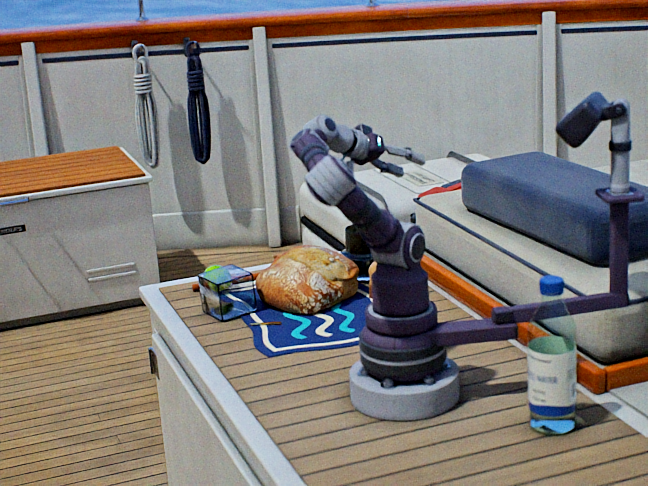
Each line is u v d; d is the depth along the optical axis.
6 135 4.480
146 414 3.254
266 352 2.078
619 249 1.822
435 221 2.450
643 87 4.324
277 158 4.535
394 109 4.458
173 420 2.315
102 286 3.994
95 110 4.476
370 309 1.828
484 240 2.254
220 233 4.626
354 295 2.321
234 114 4.489
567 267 2.048
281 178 4.558
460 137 4.470
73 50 4.401
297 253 2.283
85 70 4.430
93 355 3.676
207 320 2.246
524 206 2.185
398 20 4.352
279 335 2.149
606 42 4.296
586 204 2.053
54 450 3.084
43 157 4.249
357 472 1.656
